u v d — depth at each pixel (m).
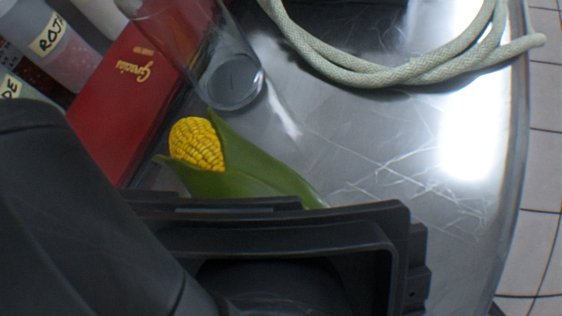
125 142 0.258
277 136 0.228
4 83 0.277
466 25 0.210
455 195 0.145
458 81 0.188
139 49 0.335
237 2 0.336
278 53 0.279
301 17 0.295
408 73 0.191
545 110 0.812
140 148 0.252
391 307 0.069
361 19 0.262
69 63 0.335
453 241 0.129
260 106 0.252
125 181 0.240
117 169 0.242
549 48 0.927
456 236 0.130
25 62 0.362
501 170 0.138
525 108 0.154
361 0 0.271
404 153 0.178
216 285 0.072
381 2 0.259
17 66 0.352
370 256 0.089
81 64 0.347
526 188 0.703
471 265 0.114
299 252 0.078
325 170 0.195
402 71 0.194
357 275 0.088
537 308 0.377
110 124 0.280
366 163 0.185
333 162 0.196
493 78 0.175
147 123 0.262
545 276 0.449
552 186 0.642
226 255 0.082
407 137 0.183
